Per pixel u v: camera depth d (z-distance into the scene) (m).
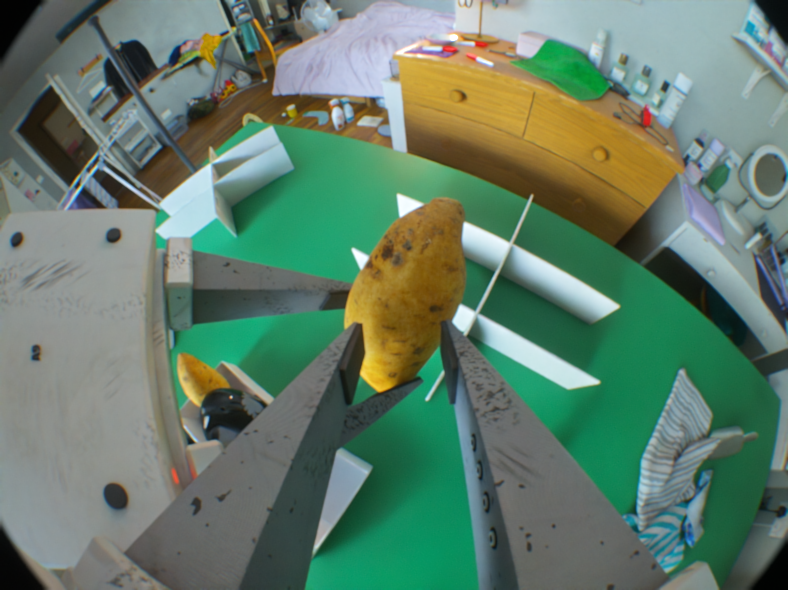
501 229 0.400
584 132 0.453
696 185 0.442
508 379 0.311
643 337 0.303
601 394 0.284
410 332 0.112
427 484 0.269
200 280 0.087
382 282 0.107
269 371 0.342
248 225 0.458
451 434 0.292
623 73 0.407
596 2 0.304
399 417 0.306
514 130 0.578
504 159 0.679
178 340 0.375
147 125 2.084
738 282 0.333
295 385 0.063
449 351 0.082
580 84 0.422
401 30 1.554
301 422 0.050
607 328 0.318
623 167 0.445
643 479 0.205
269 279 0.112
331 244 0.416
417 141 0.819
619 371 0.291
